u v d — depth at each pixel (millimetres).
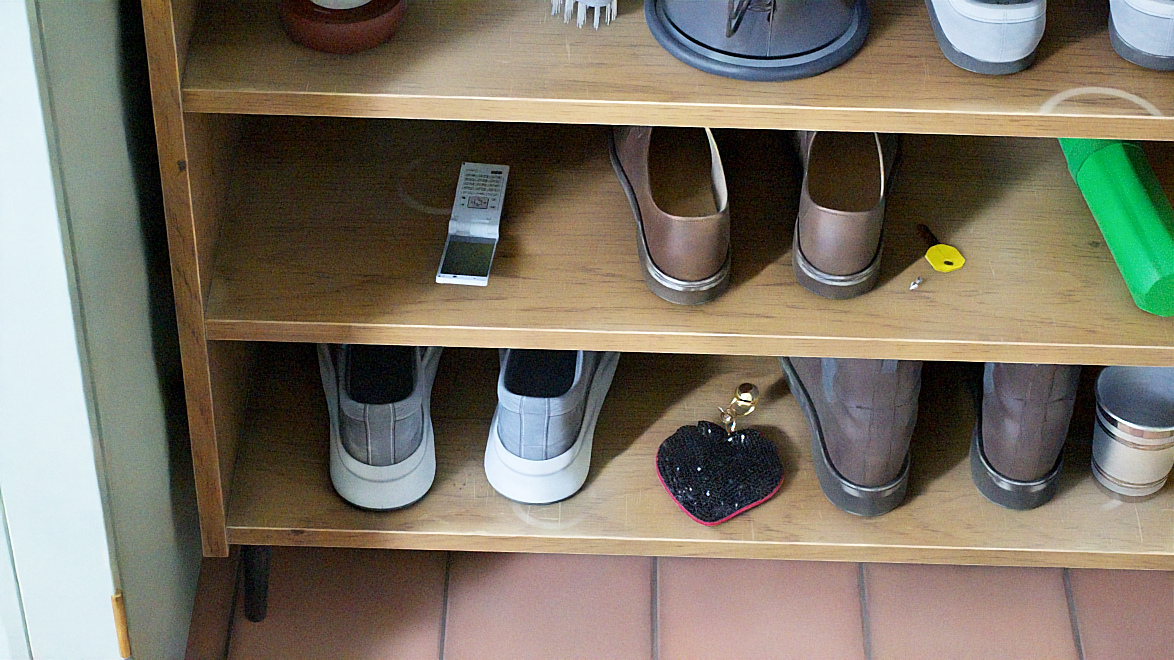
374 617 1880
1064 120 1514
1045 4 1525
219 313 1640
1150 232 1652
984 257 1702
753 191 1750
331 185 1742
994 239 1717
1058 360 1648
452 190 1742
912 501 1805
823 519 1789
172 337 1745
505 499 1796
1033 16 1515
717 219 1621
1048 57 1555
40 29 1293
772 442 1833
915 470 1829
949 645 1874
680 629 1879
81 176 1403
